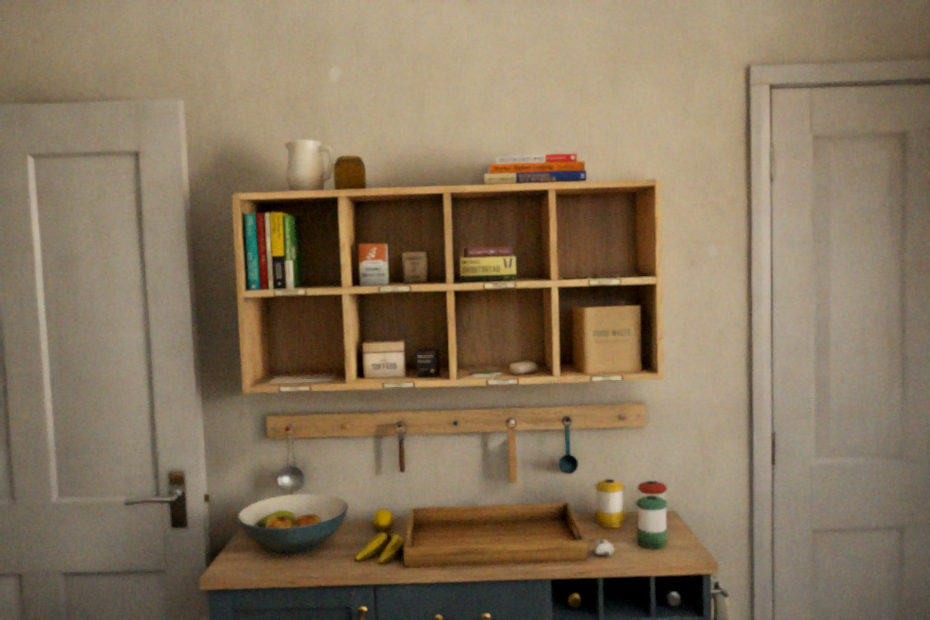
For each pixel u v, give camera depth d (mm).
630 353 2027
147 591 2131
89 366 2088
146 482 2112
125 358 2085
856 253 2205
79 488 2118
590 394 2232
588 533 2050
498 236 2193
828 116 2174
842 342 2224
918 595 2274
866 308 2216
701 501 2253
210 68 2169
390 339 2141
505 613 1863
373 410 2237
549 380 1997
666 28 2156
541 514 2147
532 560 1866
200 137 2183
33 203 2061
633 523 2113
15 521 2120
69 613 2148
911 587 2272
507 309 2208
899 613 2289
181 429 2092
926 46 2157
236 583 1846
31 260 2067
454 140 2181
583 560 1868
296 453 2248
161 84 2173
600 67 2164
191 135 2183
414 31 2159
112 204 2055
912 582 2271
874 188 2192
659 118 2174
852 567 2272
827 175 2191
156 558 2120
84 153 2047
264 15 2158
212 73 2170
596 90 2169
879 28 2154
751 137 2164
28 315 2078
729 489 2250
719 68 2163
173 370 2080
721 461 2244
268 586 1846
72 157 2056
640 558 1875
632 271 2199
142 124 2034
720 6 2151
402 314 2210
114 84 2173
